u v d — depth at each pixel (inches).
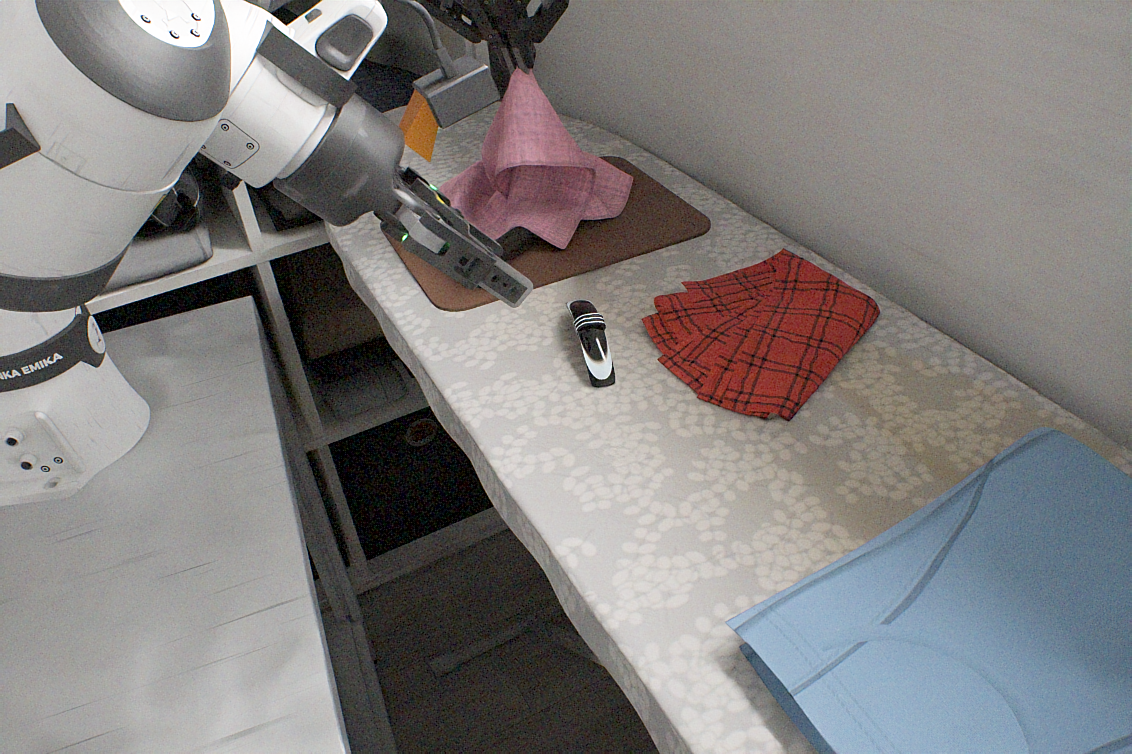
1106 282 21.73
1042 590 16.95
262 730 23.30
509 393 24.80
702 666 17.37
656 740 17.72
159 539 29.21
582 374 25.30
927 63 24.37
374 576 63.11
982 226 24.65
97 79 13.43
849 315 25.32
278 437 33.10
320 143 19.20
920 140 25.59
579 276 29.64
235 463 32.05
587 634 19.71
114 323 51.60
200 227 46.50
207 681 24.63
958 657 15.90
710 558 19.58
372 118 19.93
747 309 26.35
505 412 24.13
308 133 18.60
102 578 27.97
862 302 25.78
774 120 31.28
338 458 57.86
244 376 36.38
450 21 27.46
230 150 18.49
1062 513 18.43
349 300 54.33
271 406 34.63
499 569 64.60
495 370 25.71
